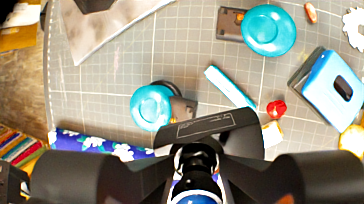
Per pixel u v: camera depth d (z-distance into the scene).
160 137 0.126
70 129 0.565
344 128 0.298
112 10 0.386
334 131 0.392
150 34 0.409
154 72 0.439
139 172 0.060
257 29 0.289
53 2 0.420
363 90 0.284
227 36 0.321
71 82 0.502
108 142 0.505
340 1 0.288
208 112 0.444
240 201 0.084
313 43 0.342
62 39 0.460
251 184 0.065
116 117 0.504
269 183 0.052
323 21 0.318
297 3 0.319
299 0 0.315
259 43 0.298
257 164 0.071
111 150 0.487
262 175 0.057
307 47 0.348
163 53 0.419
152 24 0.400
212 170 0.112
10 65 1.798
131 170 0.058
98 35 0.415
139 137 0.508
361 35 0.296
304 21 0.330
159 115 0.381
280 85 0.389
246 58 0.386
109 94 0.485
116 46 0.435
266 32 0.287
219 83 0.401
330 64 0.280
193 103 0.381
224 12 0.298
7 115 2.174
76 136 0.522
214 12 0.365
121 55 0.441
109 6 0.374
